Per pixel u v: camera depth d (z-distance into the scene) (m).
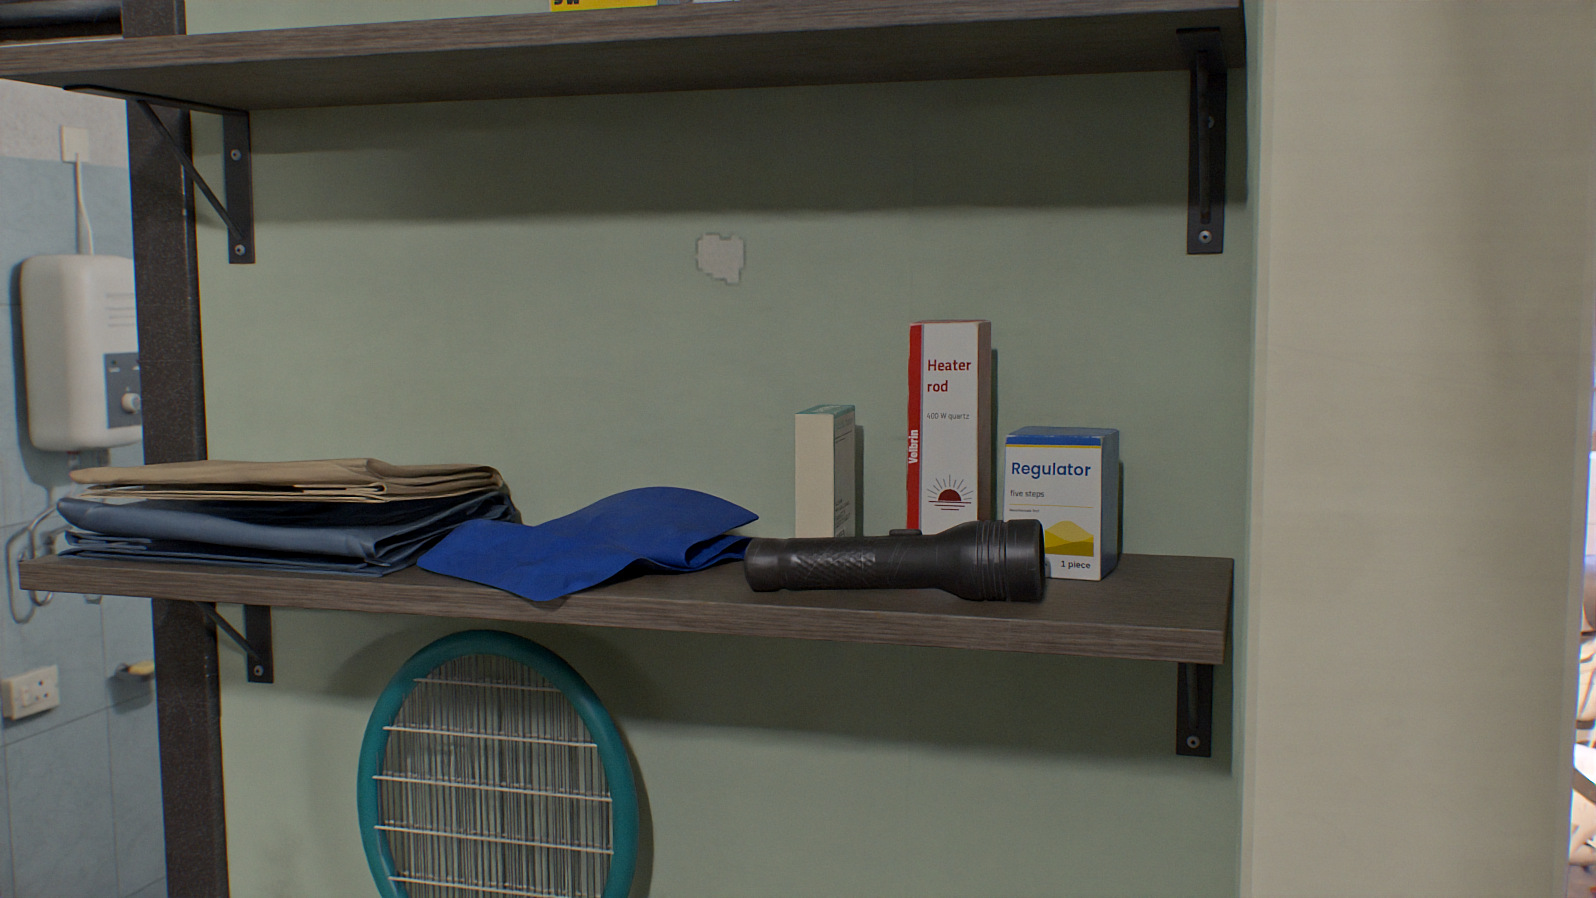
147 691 3.597
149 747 3.608
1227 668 0.990
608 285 1.082
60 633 3.328
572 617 0.878
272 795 1.207
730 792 1.097
